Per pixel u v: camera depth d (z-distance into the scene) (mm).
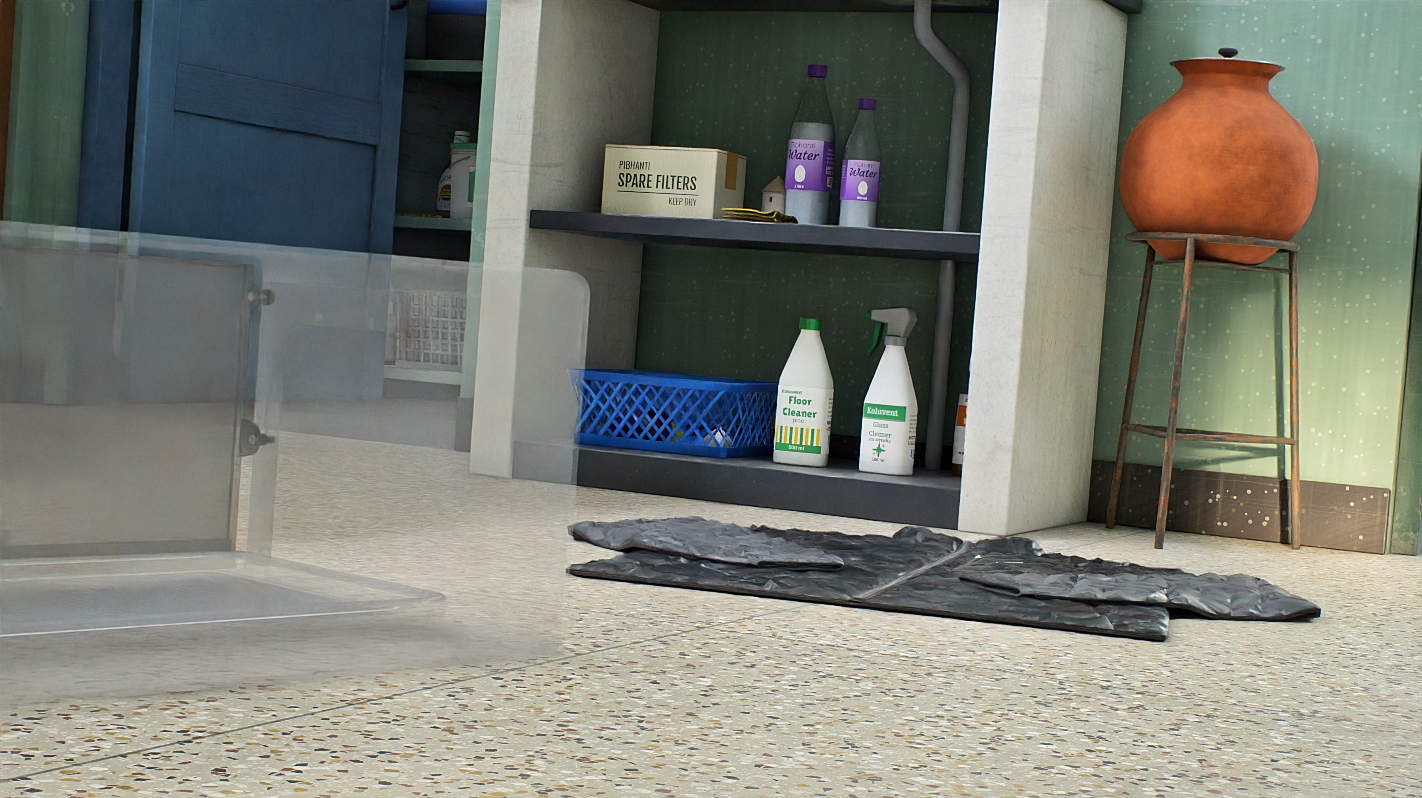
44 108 4441
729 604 2174
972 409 3131
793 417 3392
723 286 3762
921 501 3177
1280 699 1834
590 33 3592
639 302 3835
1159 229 3160
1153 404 3431
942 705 1683
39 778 1228
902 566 2511
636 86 3746
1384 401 3275
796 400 3390
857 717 1605
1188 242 3108
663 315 3814
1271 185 3085
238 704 1482
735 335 3753
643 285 3832
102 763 1277
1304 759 1570
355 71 5172
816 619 2112
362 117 5199
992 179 3116
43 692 1474
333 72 5096
